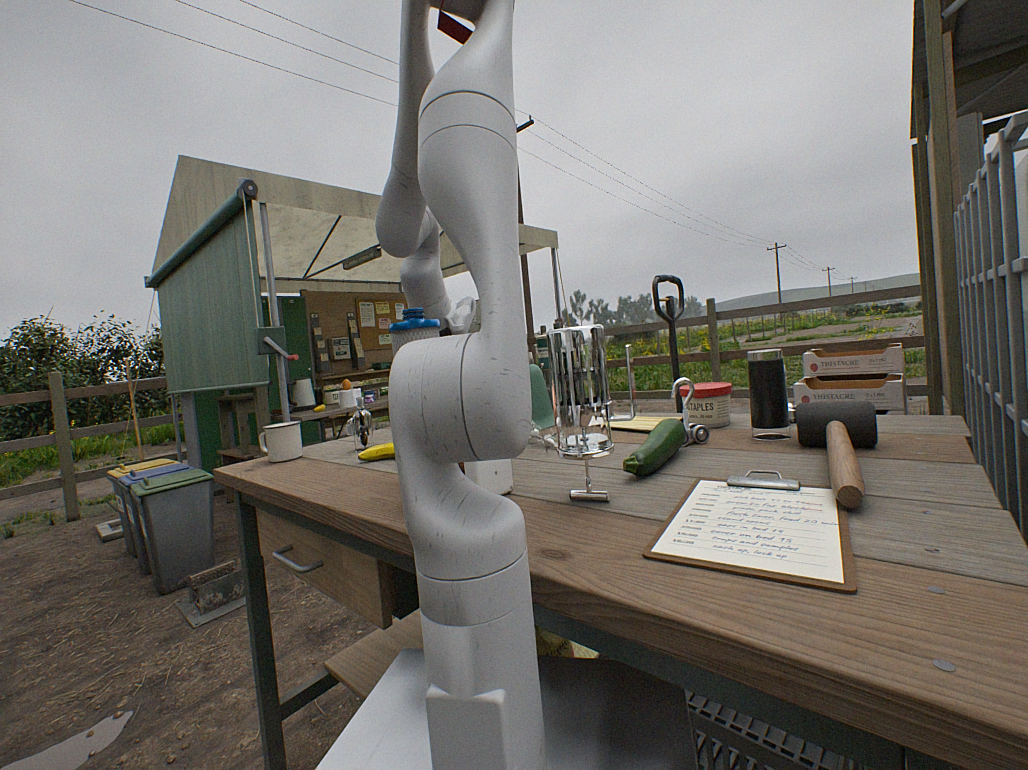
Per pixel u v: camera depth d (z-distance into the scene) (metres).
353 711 1.439
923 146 2.456
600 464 0.749
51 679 1.793
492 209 0.355
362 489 0.769
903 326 20.352
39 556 3.263
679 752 0.373
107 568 2.882
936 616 0.297
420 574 0.339
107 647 1.973
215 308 3.254
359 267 5.888
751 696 0.329
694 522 0.473
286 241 4.875
